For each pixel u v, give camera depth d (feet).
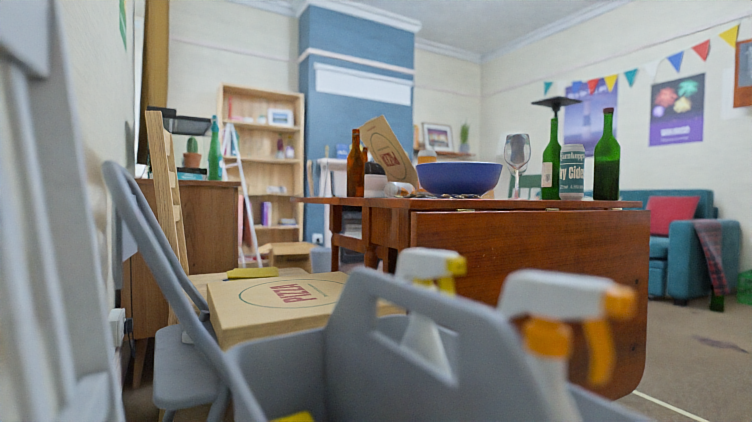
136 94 10.771
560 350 0.920
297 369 1.497
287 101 13.372
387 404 1.159
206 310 2.838
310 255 11.585
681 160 10.968
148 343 6.091
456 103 17.330
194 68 12.002
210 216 4.937
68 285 1.103
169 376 1.933
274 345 1.456
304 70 13.031
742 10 9.793
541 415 0.711
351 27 13.274
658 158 11.483
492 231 2.757
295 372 1.492
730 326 7.291
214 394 1.786
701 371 5.347
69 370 1.013
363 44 13.525
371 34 13.670
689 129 10.795
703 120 10.511
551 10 13.367
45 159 1.067
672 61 11.093
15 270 0.727
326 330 1.540
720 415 4.253
